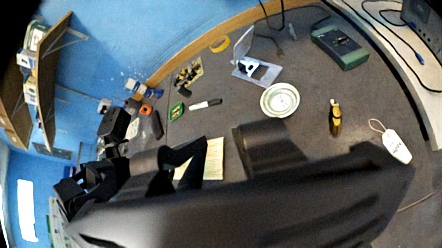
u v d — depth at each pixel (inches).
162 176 2.48
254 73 15.59
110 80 23.21
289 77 13.40
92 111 29.95
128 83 22.58
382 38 7.48
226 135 15.82
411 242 16.34
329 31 10.39
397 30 5.95
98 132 5.92
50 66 8.02
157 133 21.82
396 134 7.56
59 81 14.50
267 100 13.69
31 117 14.38
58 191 2.92
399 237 19.83
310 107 11.95
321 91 11.60
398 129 7.49
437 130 4.32
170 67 24.97
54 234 35.55
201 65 20.80
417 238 15.23
